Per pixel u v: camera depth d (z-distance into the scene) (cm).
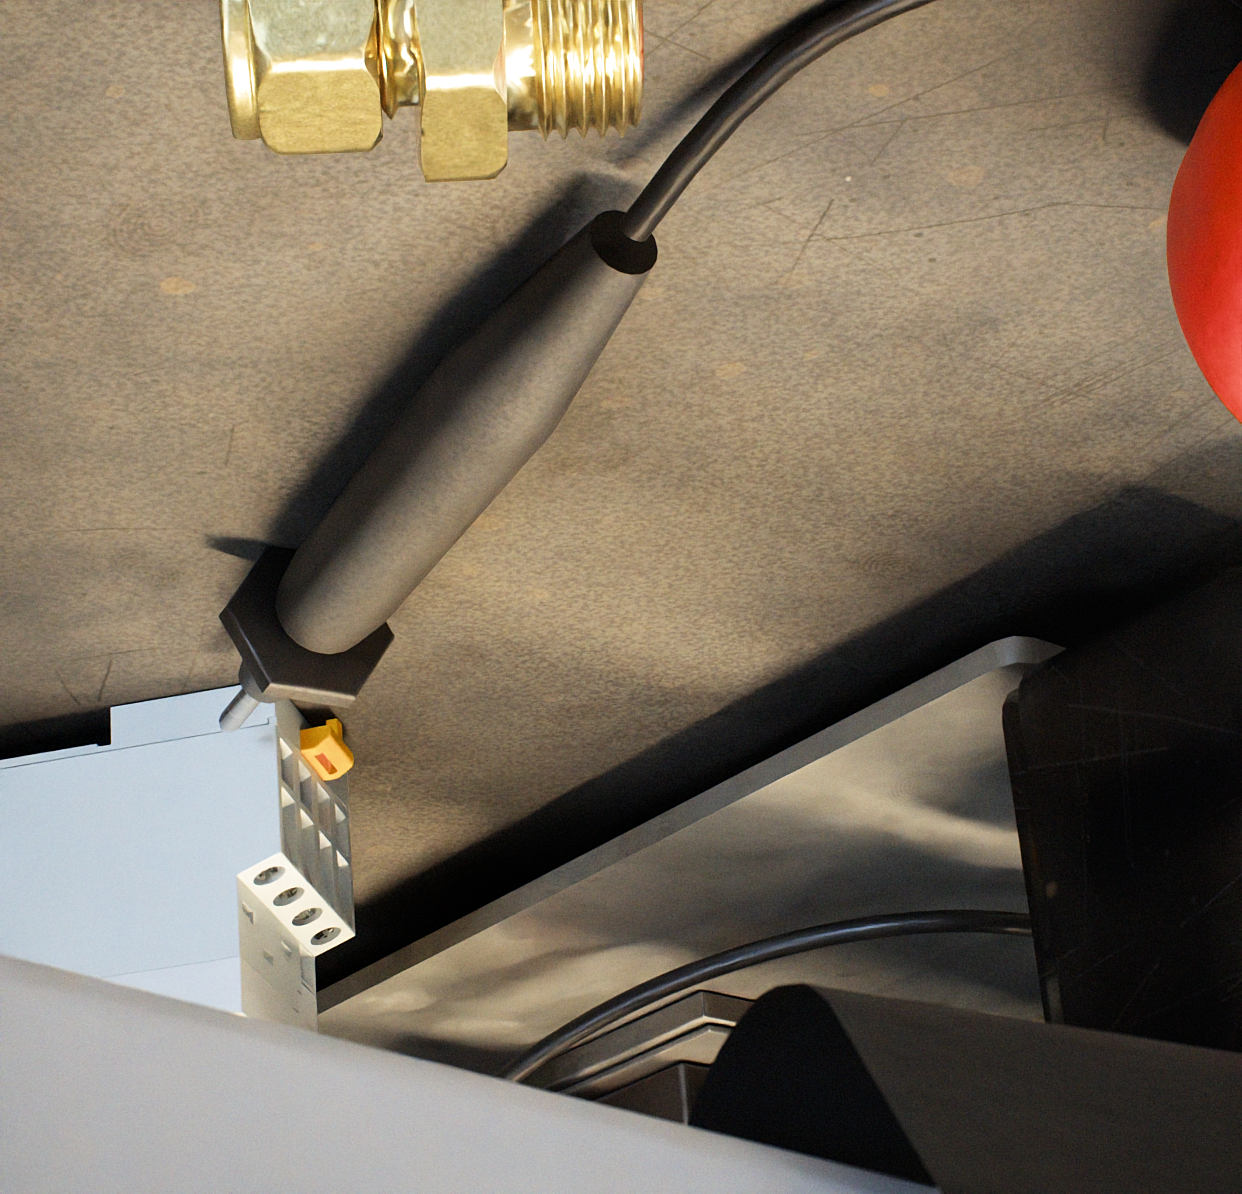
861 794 48.9
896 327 40.0
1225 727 41.6
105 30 33.3
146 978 45.8
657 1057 57.0
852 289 39.1
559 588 45.6
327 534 41.2
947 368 41.0
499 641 46.9
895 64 35.0
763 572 45.6
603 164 36.3
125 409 40.2
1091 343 40.7
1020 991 57.7
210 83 34.3
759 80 34.4
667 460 42.5
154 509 42.5
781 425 41.9
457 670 47.7
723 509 43.9
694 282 38.6
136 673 46.9
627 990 53.2
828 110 35.7
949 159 36.7
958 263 38.7
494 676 48.0
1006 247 38.5
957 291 39.3
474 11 29.5
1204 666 42.1
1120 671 43.2
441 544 40.4
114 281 37.6
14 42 33.4
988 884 52.8
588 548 44.5
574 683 48.4
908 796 49.2
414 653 47.0
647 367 40.3
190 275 37.6
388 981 54.5
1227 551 46.3
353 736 49.5
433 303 38.6
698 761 51.4
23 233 36.5
